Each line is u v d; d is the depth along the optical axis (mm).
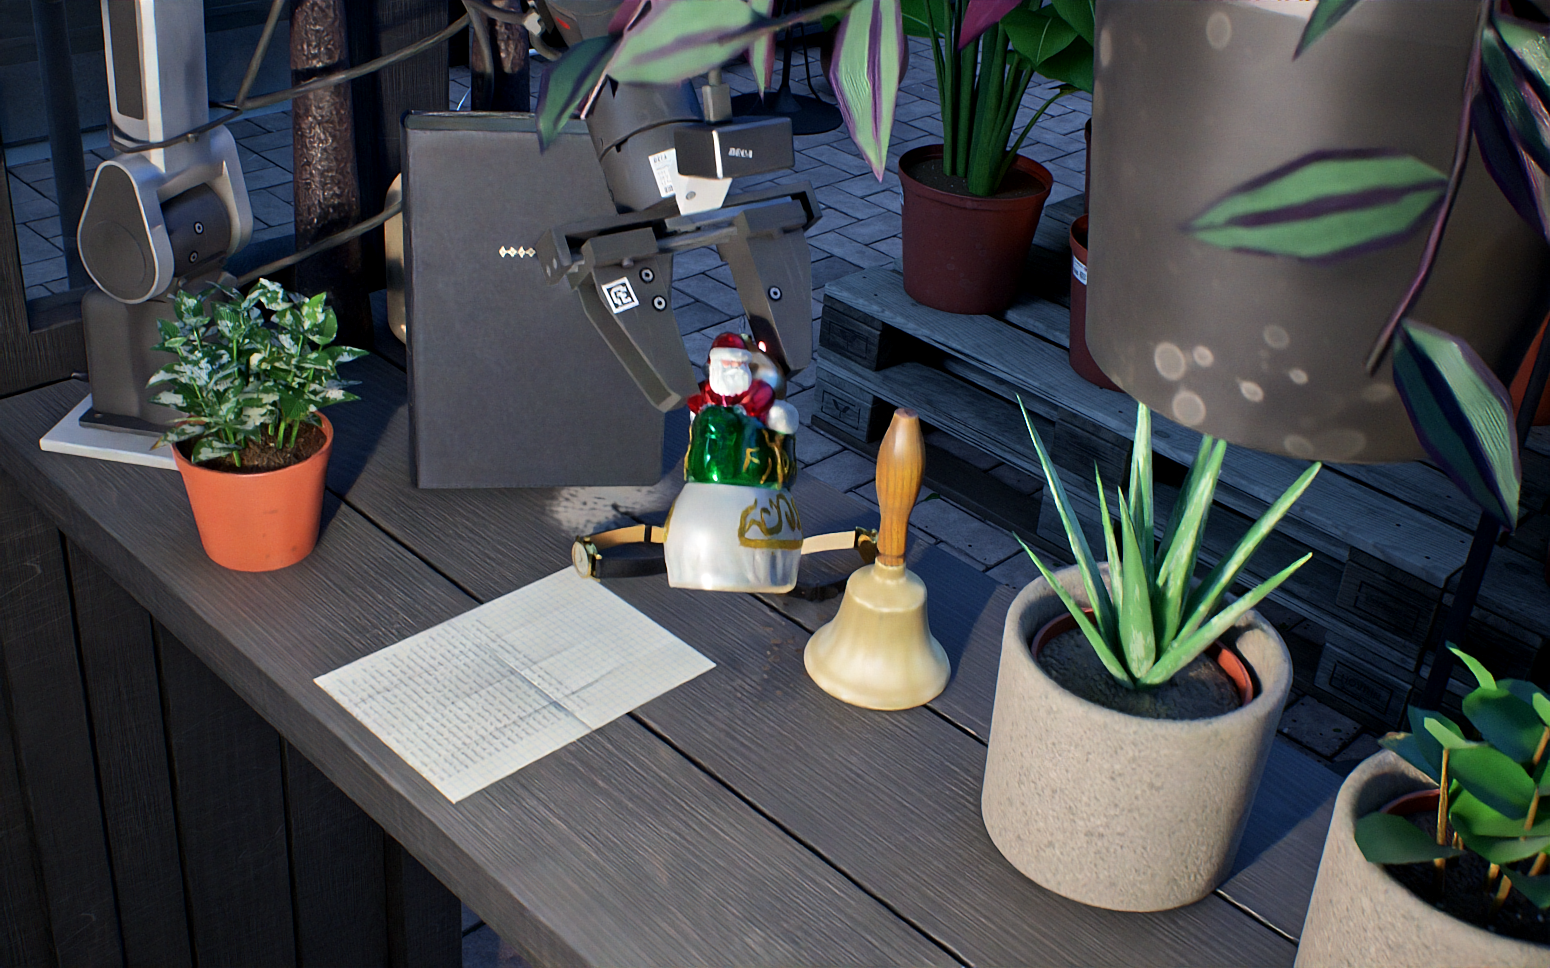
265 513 985
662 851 834
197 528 1044
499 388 1075
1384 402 534
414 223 1013
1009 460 2918
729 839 845
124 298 1070
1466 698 697
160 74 1015
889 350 3092
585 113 568
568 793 865
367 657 947
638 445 1109
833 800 875
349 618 977
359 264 1233
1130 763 775
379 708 910
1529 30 375
